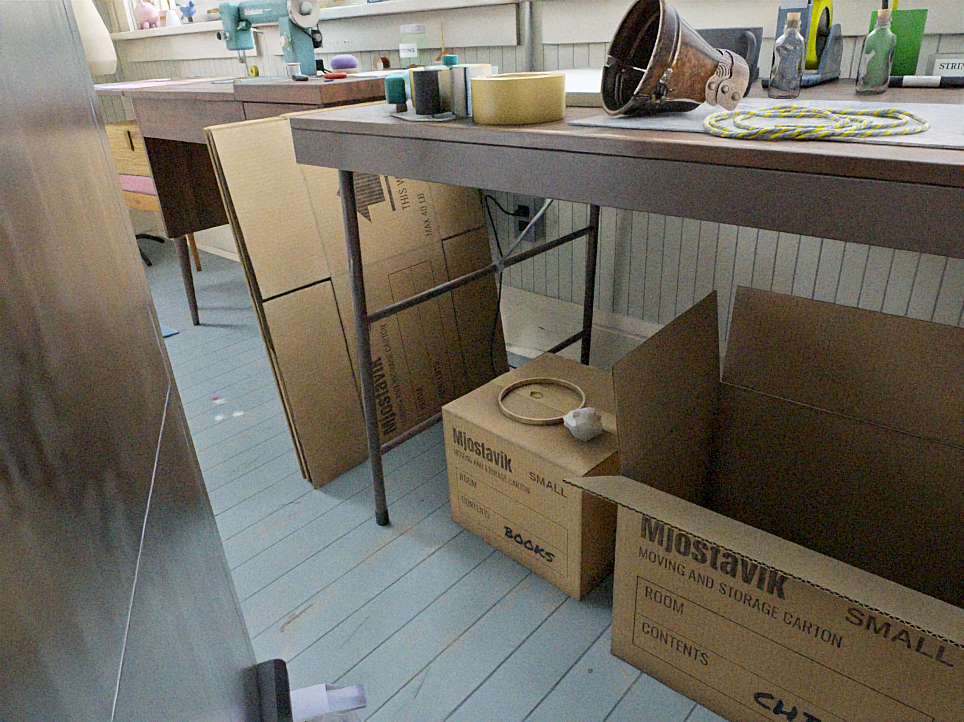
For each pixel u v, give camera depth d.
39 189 0.324
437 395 1.608
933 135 0.549
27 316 0.279
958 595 0.937
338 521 1.297
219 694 0.515
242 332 2.172
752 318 1.001
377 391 1.472
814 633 0.746
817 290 1.330
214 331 2.191
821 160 0.516
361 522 1.291
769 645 0.793
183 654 0.429
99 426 0.349
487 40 1.624
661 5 0.673
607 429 1.078
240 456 1.518
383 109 0.912
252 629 1.066
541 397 1.180
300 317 1.310
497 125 0.755
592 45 1.464
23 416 0.255
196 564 0.529
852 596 0.560
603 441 1.050
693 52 0.693
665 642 0.906
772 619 0.777
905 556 0.967
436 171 0.802
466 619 1.064
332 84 1.342
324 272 1.337
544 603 1.086
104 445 0.351
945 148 0.512
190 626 0.465
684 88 0.706
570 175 0.676
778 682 0.804
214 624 0.553
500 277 1.734
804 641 0.759
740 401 1.050
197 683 0.451
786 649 0.779
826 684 0.760
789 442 1.022
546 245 1.402
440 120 0.818
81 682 0.259
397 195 1.453
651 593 0.889
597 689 0.939
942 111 0.678
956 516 0.901
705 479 1.125
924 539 0.940
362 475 1.430
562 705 0.919
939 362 0.858
